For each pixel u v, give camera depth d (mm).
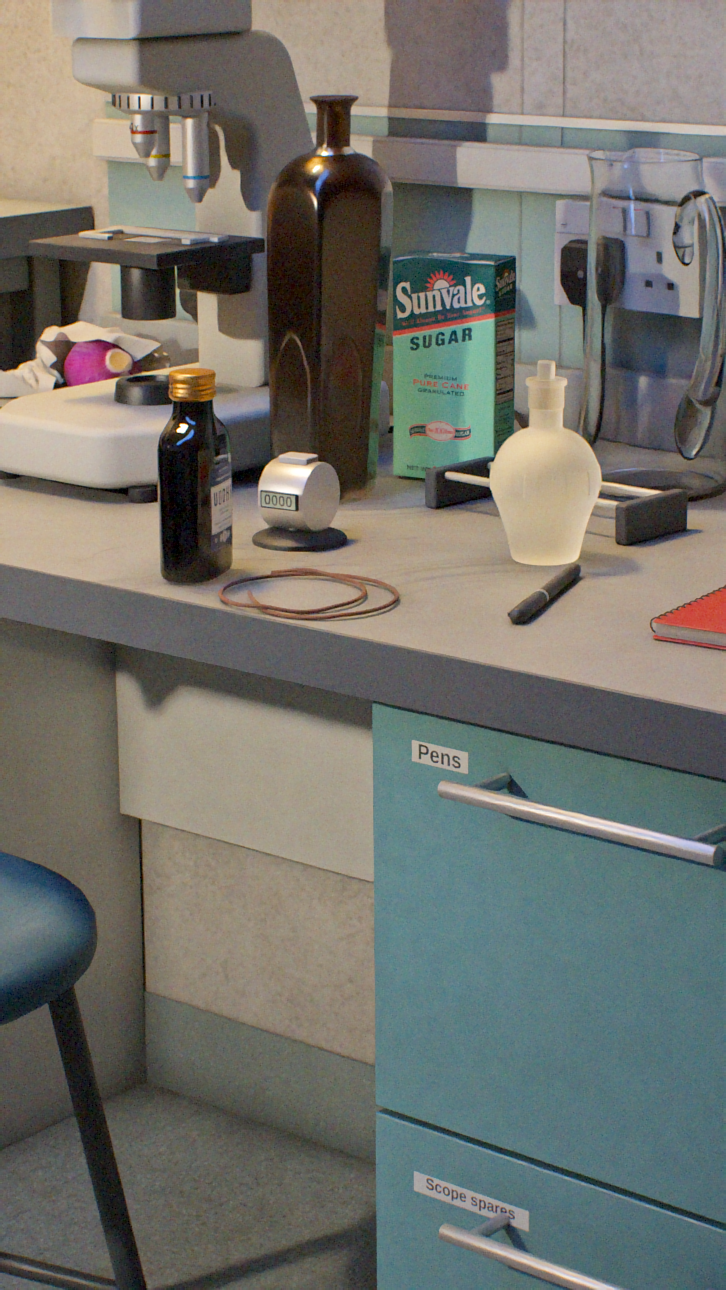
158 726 2735
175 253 2137
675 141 2255
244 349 2290
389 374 2471
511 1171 1808
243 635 1809
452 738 1766
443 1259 1863
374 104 2446
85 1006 2801
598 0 2276
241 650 1813
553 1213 1792
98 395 2261
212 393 1867
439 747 1774
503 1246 1772
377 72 2437
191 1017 2827
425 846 1799
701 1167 1707
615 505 1993
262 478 1986
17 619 1946
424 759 1784
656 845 1624
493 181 2356
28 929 1914
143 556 1965
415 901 1814
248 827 2683
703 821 1654
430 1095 1840
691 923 1675
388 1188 1882
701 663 1682
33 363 2582
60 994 1906
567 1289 1797
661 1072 1712
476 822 1767
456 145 2376
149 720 2741
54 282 2709
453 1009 1812
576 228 2295
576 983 1741
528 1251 1812
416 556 1958
